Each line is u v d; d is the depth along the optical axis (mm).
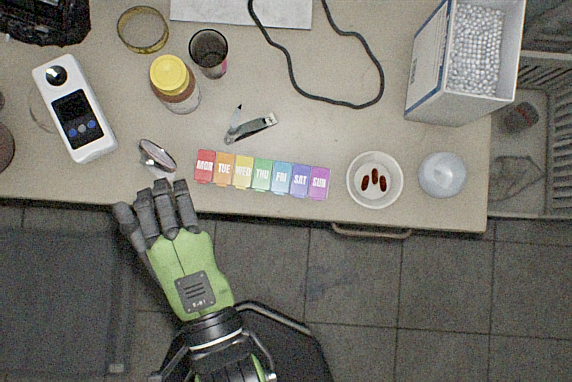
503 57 581
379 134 687
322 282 1548
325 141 684
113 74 677
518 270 1577
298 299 1542
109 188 667
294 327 1365
